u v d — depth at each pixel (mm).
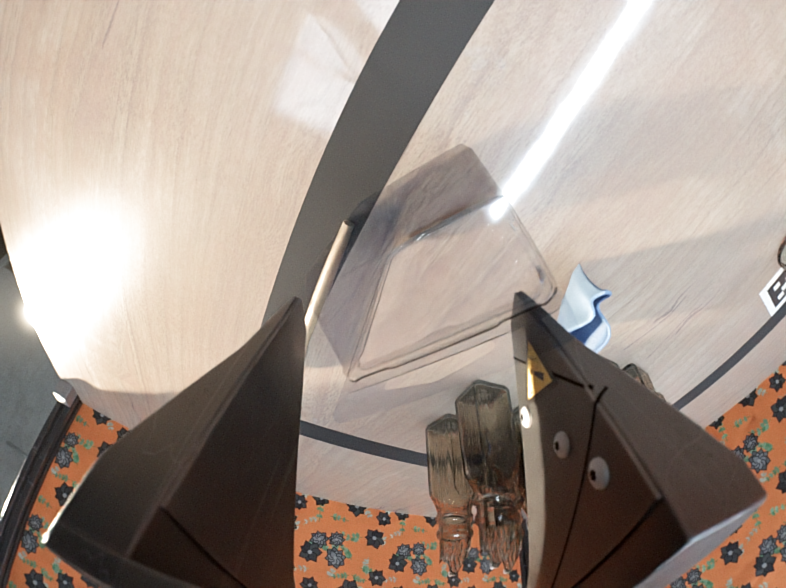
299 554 400
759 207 140
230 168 155
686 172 138
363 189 162
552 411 68
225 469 51
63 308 233
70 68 106
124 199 164
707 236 161
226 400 56
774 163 118
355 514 489
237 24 109
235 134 143
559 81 121
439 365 244
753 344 229
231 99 132
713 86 103
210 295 211
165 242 184
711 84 103
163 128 138
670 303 199
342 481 419
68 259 194
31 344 953
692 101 112
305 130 143
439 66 123
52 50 95
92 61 107
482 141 144
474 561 497
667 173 140
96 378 311
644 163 140
